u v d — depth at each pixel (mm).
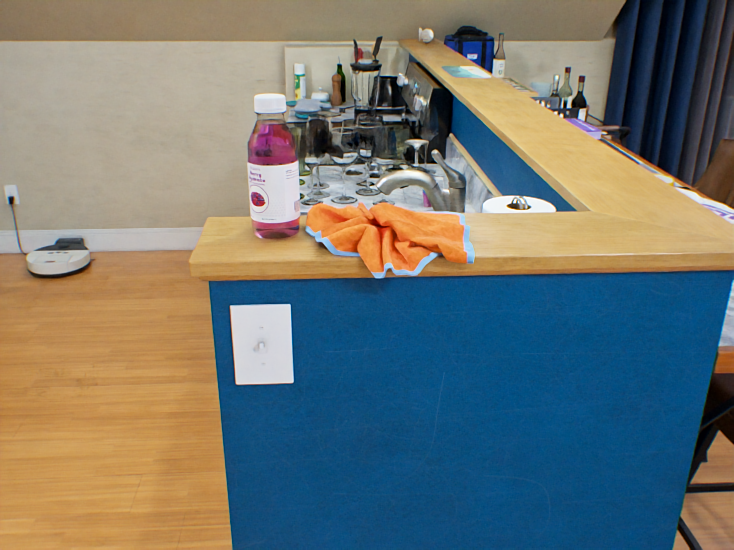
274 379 1070
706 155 4142
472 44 3722
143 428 2667
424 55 3207
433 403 1112
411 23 3803
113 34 3799
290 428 1113
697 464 1836
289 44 3914
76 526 2201
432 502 1189
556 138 1669
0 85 3908
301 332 1048
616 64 3967
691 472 1851
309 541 1205
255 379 1068
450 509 1197
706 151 4134
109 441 2593
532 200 1275
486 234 1068
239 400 1087
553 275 1038
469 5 3678
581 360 1099
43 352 3184
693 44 3889
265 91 4012
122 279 3927
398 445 1139
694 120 4097
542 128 1772
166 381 2968
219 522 2220
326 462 1143
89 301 3668
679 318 1081
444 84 2531
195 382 2963
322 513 1183
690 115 4125
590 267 1006
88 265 4065
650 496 1215
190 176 4175
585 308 1063
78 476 2415
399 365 1081
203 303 3654
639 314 1073
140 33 3799
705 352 1108
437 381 1097
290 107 3708
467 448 1150
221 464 2477
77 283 3874
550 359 1094
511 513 1209
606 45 4036
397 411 1113
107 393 2883
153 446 2568
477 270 997
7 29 3726
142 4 3575
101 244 4287
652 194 1261
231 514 1171
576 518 1223
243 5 3611
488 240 1045
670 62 3908
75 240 4208
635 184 1319
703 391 1136
